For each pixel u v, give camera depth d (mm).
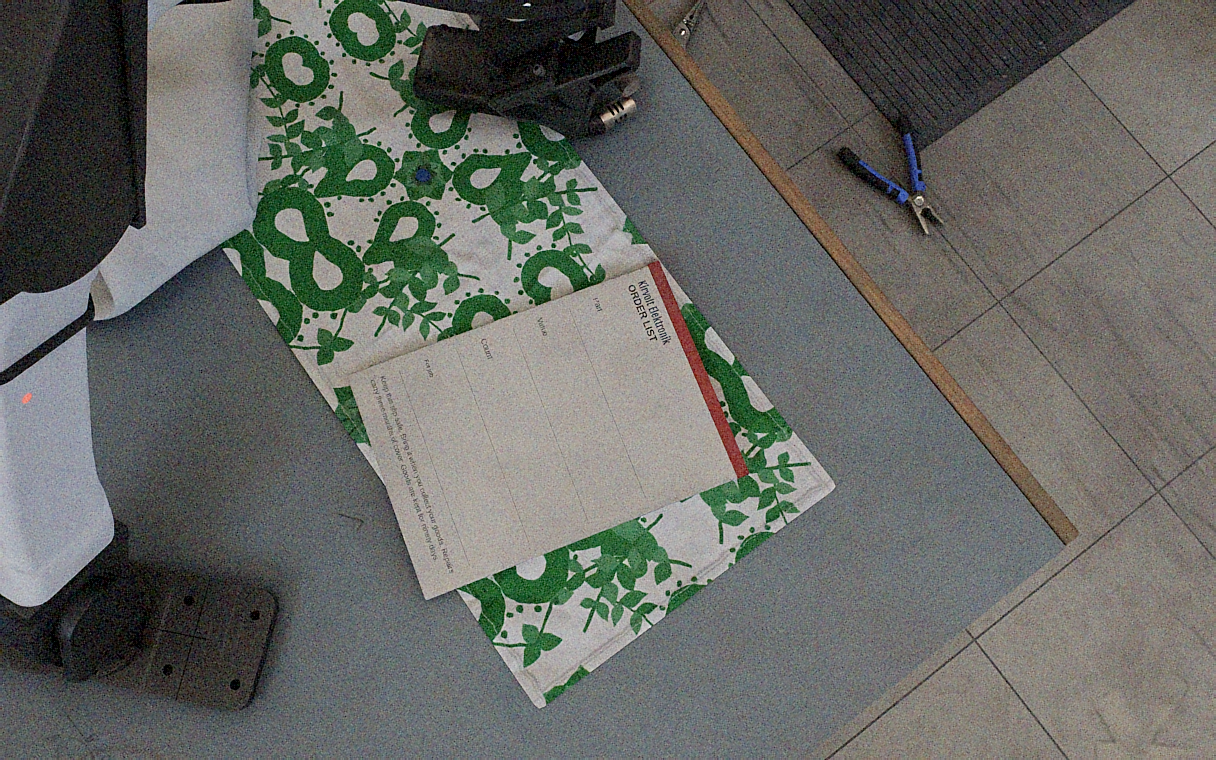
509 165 712
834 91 1578
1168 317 1512
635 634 644
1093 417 1475
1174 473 1460
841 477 672
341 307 686
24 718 623
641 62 735
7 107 303
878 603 654
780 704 638
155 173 664
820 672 644
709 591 653
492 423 665
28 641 496
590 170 715
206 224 671
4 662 630
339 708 630
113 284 649
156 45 720
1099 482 1453
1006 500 672
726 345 689
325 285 689
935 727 1372
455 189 708
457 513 651
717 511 663
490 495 654
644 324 683
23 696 626
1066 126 1577
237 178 672
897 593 656
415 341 682
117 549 527
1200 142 1578
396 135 715
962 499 671
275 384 674
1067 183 1556
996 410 1472
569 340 679
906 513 668
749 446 673
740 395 681
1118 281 1523
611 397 671
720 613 650
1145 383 1488
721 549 658
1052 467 1456
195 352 677
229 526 652
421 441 661
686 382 675
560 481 658
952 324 1500
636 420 668
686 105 728
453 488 655
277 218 699
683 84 732
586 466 660
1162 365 1495
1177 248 1537
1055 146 1569
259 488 658
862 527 665
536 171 711
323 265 692
